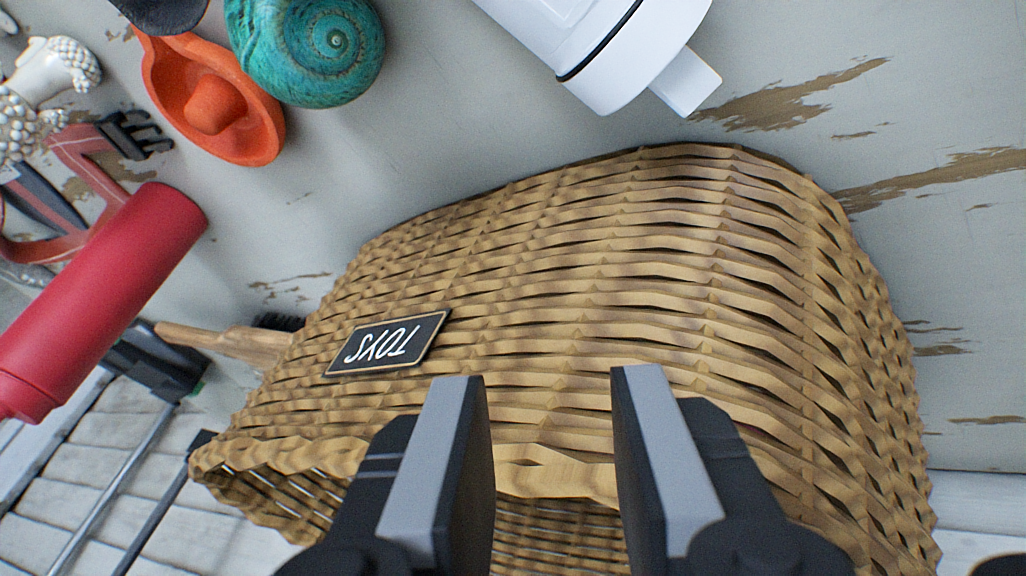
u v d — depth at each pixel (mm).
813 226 265
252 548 800
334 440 260
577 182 310
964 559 396
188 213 480
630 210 272
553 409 211
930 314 325
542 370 226
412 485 68
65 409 1477
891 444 249
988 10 213
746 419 197
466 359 253
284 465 274
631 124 297
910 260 303
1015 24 214
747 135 281
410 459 73
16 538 1225
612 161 305
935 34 224
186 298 636
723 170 270
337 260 481
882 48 234
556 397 214
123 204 517
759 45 248
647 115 290
